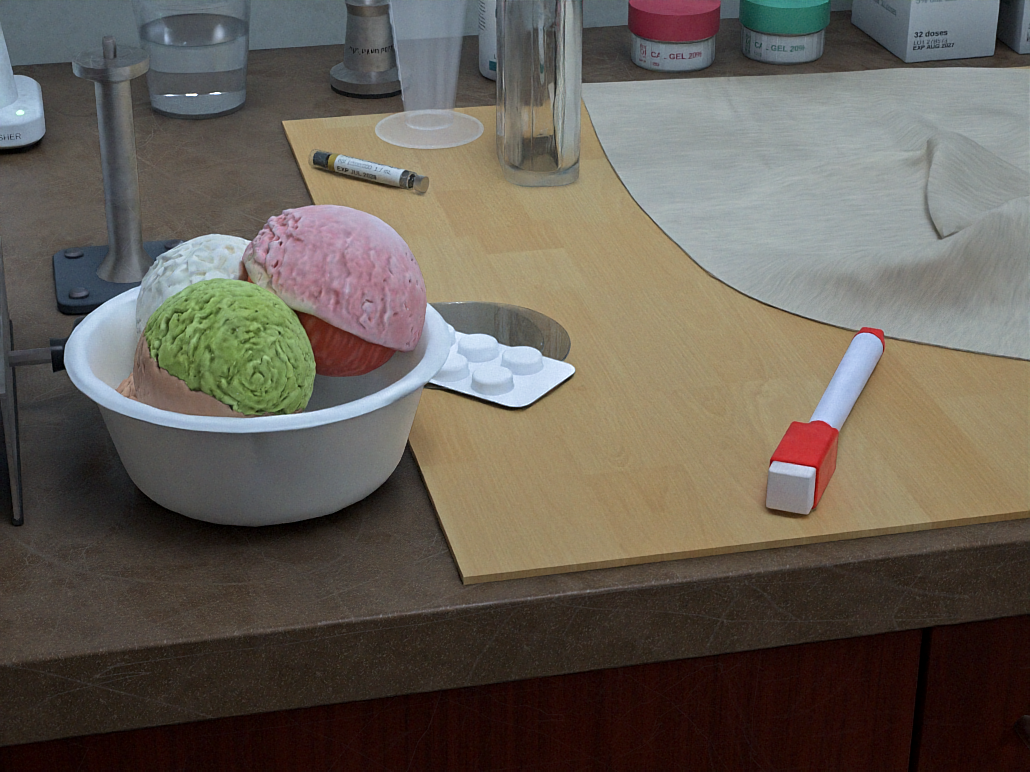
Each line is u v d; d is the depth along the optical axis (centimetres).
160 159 102.8
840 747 77.1
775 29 114.7
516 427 77.9
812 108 108.3
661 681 74.0
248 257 72.0
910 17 114.9
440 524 72.2
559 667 69.7
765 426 78.1
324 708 71.4
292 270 70.5
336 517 72.7
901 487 74.1
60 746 69.7
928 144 98.4
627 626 69.6
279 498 70.3
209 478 69.7
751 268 89.7
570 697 73.5
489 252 92.2
